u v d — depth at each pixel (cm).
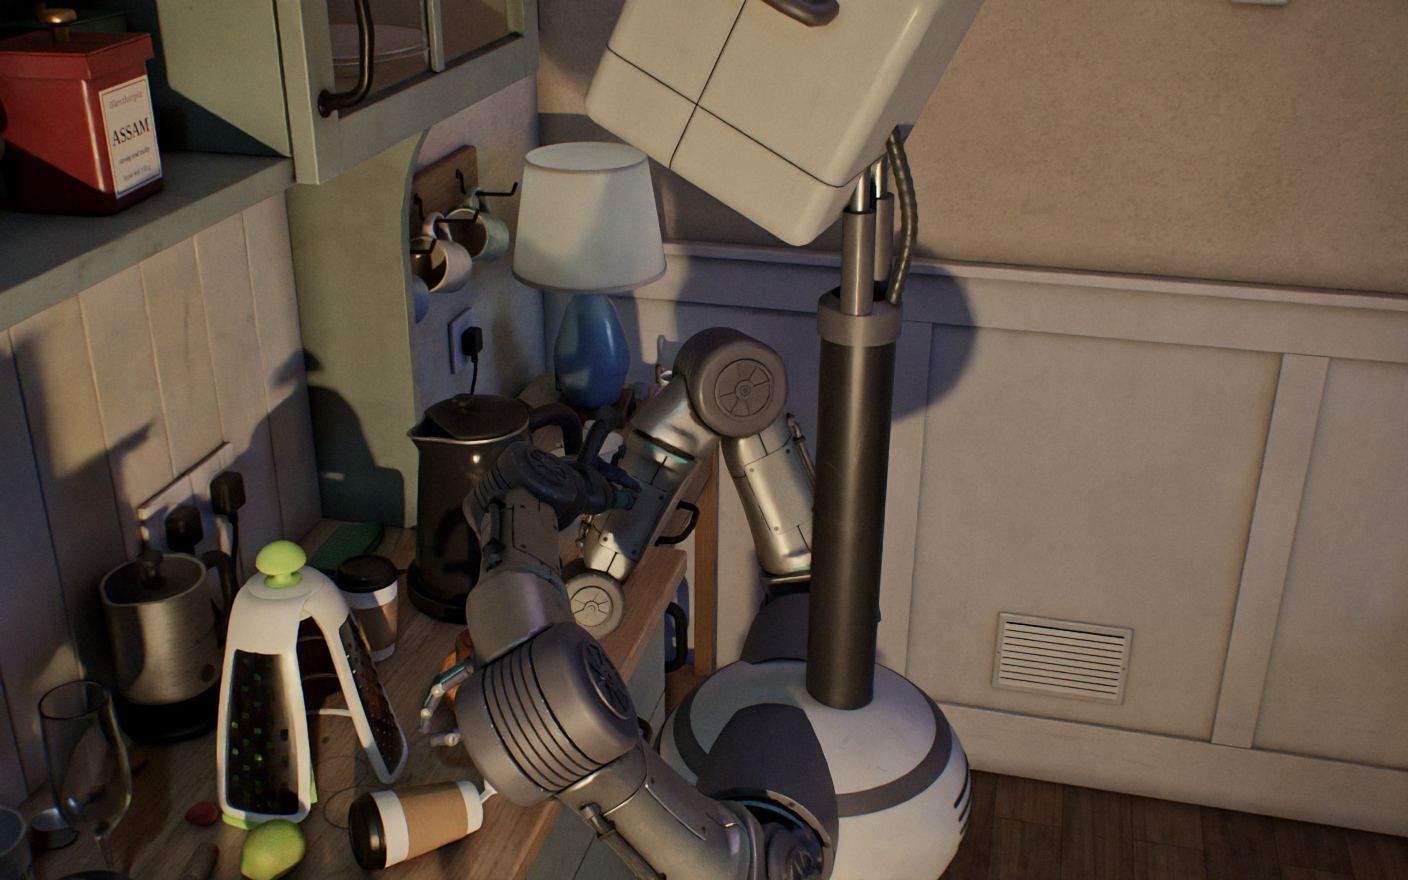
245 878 124.6
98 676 142.7
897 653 277.5
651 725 180.3
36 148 94.9
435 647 157.7
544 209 222.7
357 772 137.9
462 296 229.3
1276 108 222.3
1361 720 259.6
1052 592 265.0
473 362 230.4
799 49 84.7
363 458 179.9
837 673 108.5
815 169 87.2
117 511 143.1
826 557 105.0
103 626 142.6
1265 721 264.6
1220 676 263.2
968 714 278.7
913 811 106.3
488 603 86.8
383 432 177.6
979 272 241.2
